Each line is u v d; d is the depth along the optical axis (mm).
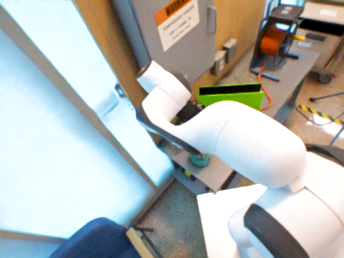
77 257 962
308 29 1801
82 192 1048
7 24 518
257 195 943
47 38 600
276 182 278
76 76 722
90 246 981
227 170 1009
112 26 633
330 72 1967
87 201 1114
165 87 516
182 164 1080
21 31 546
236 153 304
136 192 1482
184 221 1669
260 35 1173
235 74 1378
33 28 564
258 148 280
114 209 1370
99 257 1079
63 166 875
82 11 550
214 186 978
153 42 638
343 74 2165
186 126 402
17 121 651
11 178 729
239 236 553
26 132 689
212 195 986
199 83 1202
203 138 364
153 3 569
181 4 646
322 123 1900
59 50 640
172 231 1646
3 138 645
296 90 1581
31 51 585
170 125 453
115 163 1132
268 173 272
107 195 1229
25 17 540
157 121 484
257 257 752
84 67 728
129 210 1540
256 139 286
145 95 902
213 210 947
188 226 1641
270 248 272
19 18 532
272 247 269
